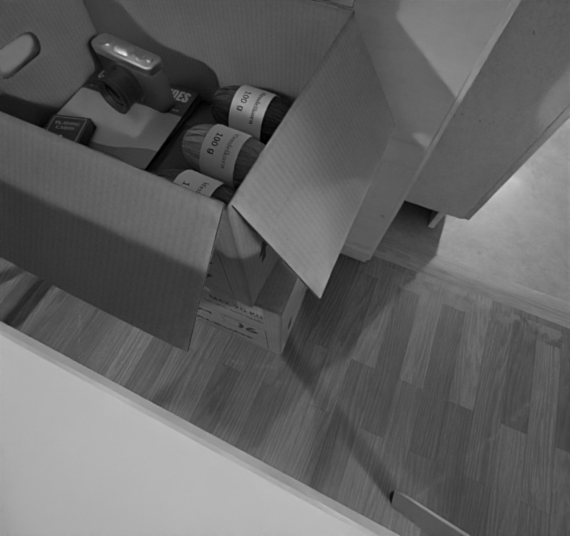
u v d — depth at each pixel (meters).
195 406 0.812
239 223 0.308
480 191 0.839
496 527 0.714
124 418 0.126
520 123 0.659
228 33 0.484
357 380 0.840
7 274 0.958
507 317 0.911
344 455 0.770
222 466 0.120
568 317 0.907
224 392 0.826
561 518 0.721
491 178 0.793
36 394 0.130
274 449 0.774
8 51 0.655
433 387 0.833
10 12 0.467
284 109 0.490
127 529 0.112
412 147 0.588
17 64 0.678
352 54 0.389
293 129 0.322
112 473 0.119
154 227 0.293
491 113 0.665
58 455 0.121
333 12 0.399
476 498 0.736
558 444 0.781
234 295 0.497
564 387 0.835
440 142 0.767
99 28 0.587
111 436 0.124
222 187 0.430
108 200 0.300
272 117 0.486
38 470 0.119
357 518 0.123
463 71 0.451
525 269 0.972
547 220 1.044
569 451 0.775
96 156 0.290
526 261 0.983
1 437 0.123
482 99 0.650
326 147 0.363
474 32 0.409
